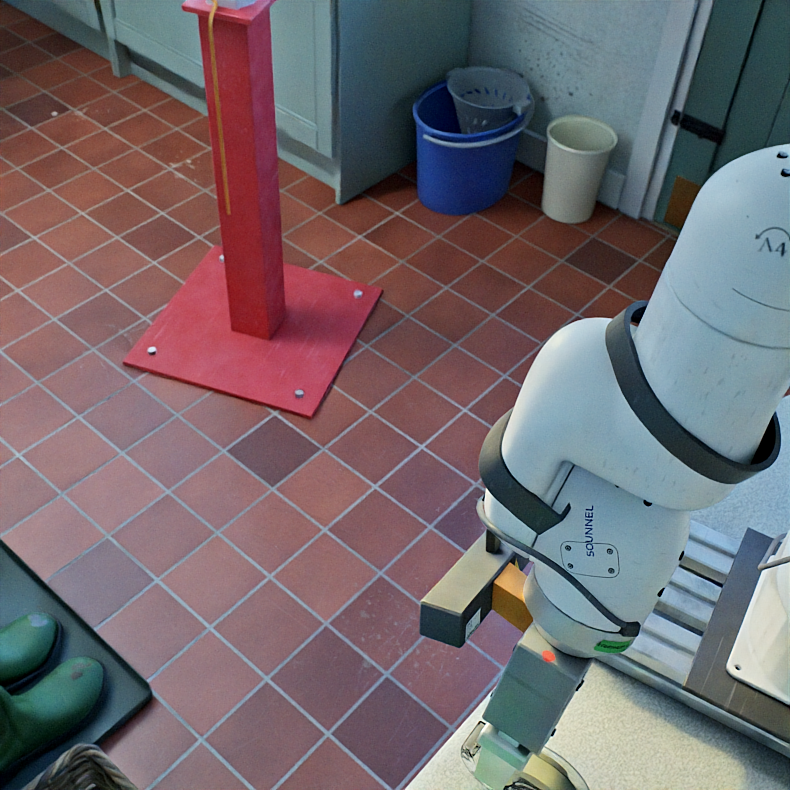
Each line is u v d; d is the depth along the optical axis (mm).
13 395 2181
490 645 1811
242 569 1898
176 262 2528
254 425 2155
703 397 462
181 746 1651
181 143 2910
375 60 2528
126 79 3149
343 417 2185
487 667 1779
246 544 1938
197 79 2832
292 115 2632
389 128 2727
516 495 562
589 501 566
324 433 2149
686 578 827
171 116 3010
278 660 1769
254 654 1774
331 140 2577
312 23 2401
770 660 744
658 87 2489
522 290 2519
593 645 593
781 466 973
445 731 1692
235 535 1952
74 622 1797
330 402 2214
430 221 2704
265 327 2294
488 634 1826
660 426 481
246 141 1941
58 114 2986
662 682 787
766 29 2262
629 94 2575
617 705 788
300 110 2609
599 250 2652
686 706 790
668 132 2564
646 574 561
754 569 829
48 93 3071
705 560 841
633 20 2454
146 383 2227
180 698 1709
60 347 2293
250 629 1809
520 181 2864
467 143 2532
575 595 582
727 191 420
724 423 471
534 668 612
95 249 2551
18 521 1949
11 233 2577
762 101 2360
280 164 2860
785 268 408
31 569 1841
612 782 744
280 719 1692
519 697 626
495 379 2291
